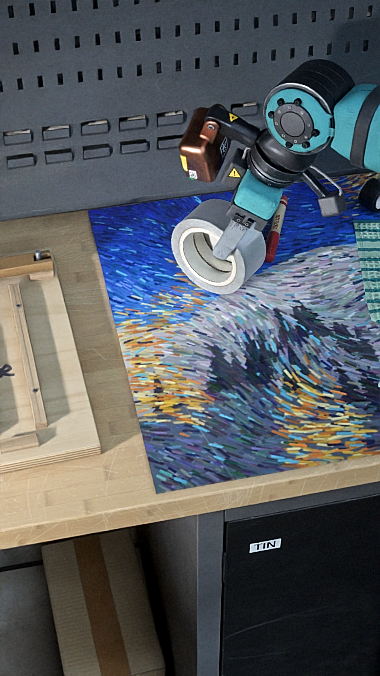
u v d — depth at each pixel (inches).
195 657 54.84
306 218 57.26
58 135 54.05
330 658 57.69
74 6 52.85
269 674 57.42
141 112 54.44
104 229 56.62
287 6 51.99
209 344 50.06
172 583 61.00
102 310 52.04
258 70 54.21
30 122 53.41
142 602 71.72
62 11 49.59
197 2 50.79
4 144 53.97
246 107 55.37
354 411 46.88
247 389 47.90
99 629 70.14
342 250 55.22
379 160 42.15
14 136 53.51
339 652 57.43
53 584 72.79
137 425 46.49
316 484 44.90
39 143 54.39
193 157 46.69
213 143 46.77
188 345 50.02
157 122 58.76
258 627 53.49
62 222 57.29
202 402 47.32
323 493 46.34
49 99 52.73
